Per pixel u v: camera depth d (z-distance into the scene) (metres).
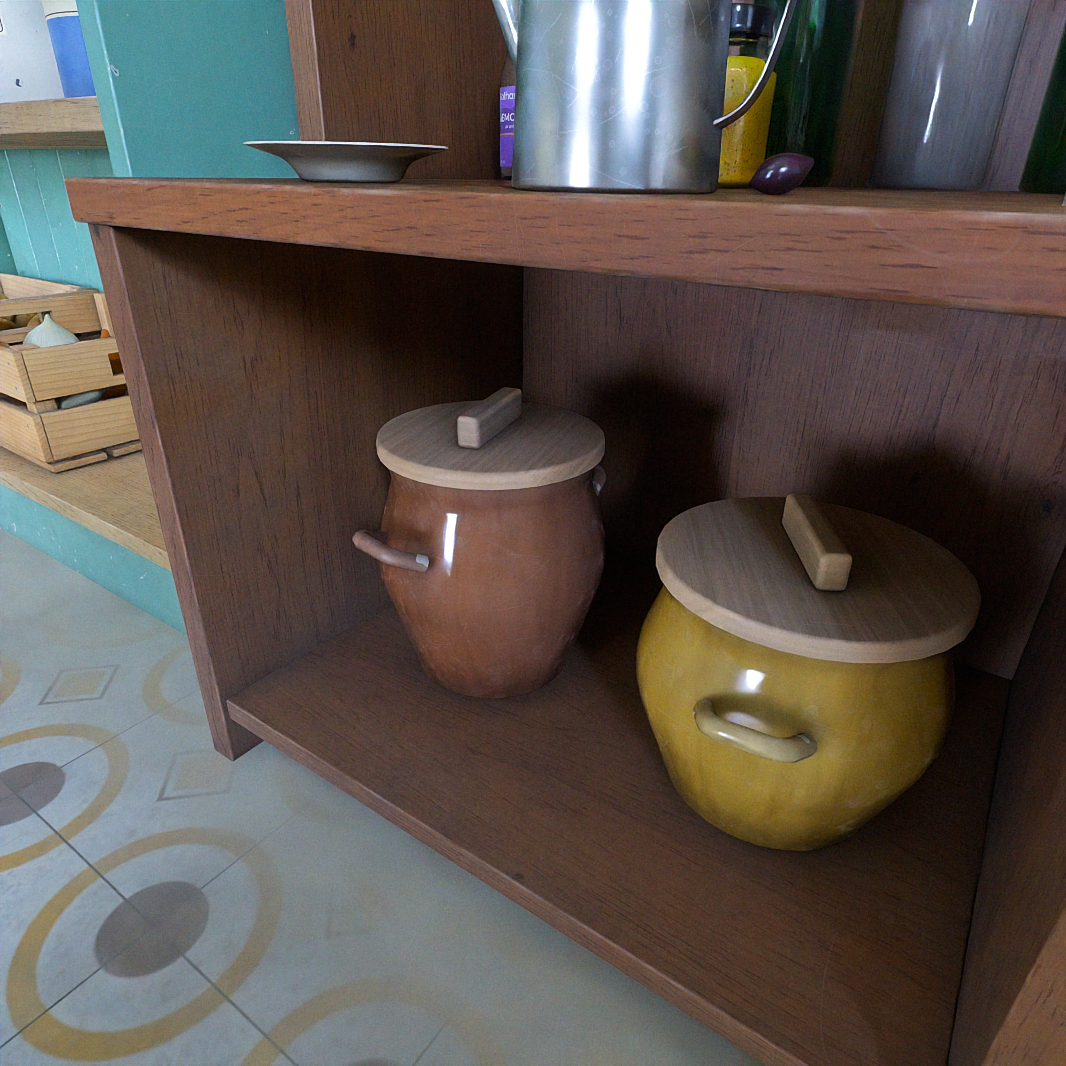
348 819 0.569
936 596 0.408
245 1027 0.431
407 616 0.565
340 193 0.311
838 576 0.404
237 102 0.556
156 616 0.815
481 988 0.453
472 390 0.753
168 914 0.495
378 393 0.645
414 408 0.689
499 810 0.498
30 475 0.876
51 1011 0.437
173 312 0.475
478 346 0.742
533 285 0.768
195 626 0.566
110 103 0.492
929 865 0.463
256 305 0.523
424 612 0.542
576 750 0.551
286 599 0.622
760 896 0.442
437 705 0.595
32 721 0.664
